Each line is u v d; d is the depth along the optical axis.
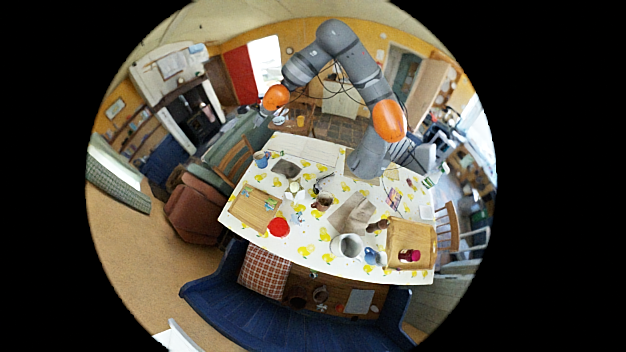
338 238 0.398
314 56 0.269
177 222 0.597
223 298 0.391
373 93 0.278
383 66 1.152
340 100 2.044
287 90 0.444
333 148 0.783
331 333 0.300
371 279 0.360
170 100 1.177
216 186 0.971
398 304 0.298
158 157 1.448
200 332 0.122
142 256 0.225
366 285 0.535
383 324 0.269
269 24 1.037
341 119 2.316
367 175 0.602
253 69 2.205
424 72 0.643
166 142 1.538
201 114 1.952
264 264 0.614
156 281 0.190
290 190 0.567
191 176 1.033
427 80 0.659
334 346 0.192
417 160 0.836
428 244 0.346
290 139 0.869
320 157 0.748
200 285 0.345
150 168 1.314
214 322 0.194
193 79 1.344
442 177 1.262
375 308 0.384
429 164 0.696
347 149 0.765
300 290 0.524
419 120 1.147
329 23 0.120
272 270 0.589
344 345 0.190
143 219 0.462
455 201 0.920
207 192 0.894
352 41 0.147
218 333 0.162
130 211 0.360
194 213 0.750
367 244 0.456
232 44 1.515
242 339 0.168
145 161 1.222
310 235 0.520
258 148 1.383
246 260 0.642
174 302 0.173
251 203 0.629
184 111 1.825
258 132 1.267
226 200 1.116
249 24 0.912
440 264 0.563
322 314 0.470
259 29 1.158
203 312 0.213
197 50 0.723
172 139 1.654
